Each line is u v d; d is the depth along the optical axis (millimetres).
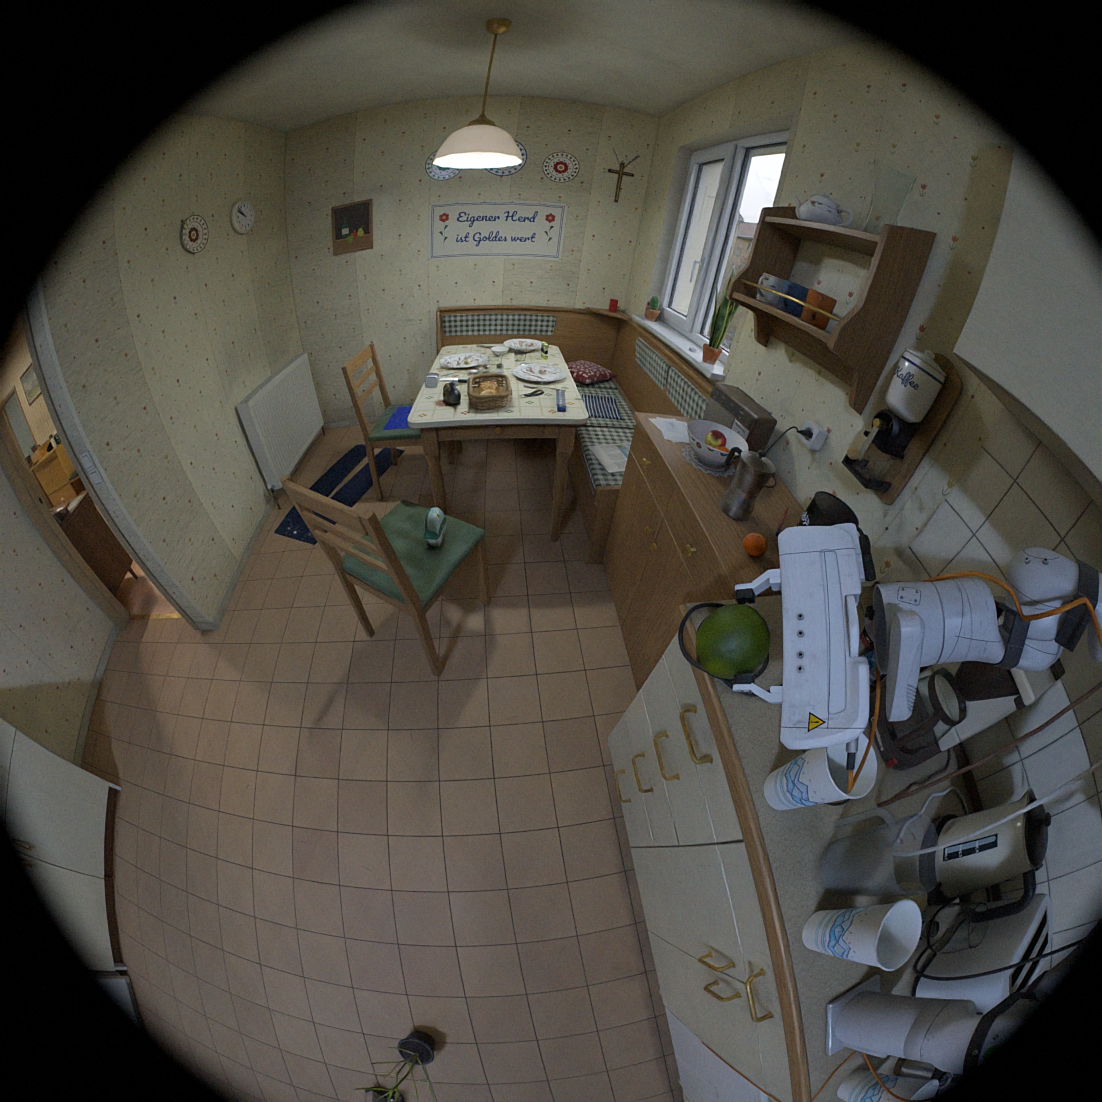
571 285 2107
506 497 2163
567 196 1565
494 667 1481
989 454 400
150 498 828
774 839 397
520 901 933
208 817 800
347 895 818
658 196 1444
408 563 1192
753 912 392
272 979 485
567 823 1130
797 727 251
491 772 1213
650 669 1270
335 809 1006
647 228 1686
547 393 1492
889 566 714
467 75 589
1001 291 147
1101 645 70
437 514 1190
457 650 1505
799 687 262
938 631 194
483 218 1607
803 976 254
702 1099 285
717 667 321
